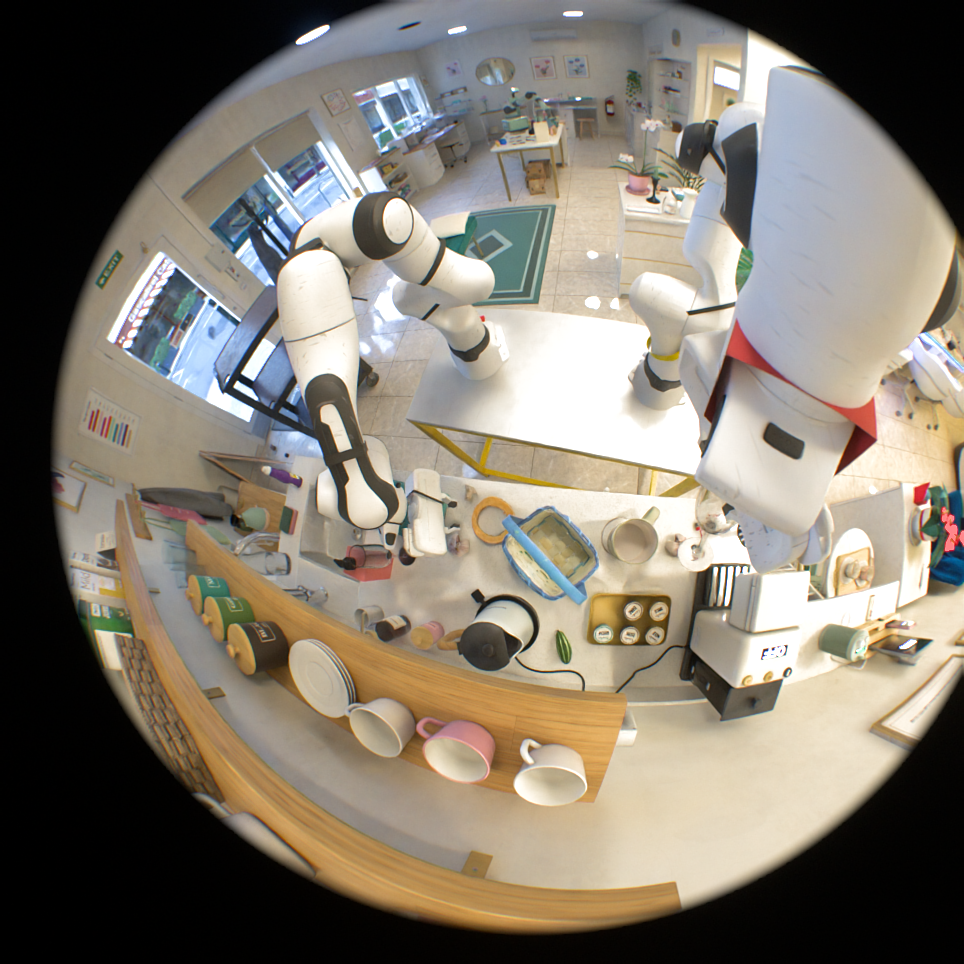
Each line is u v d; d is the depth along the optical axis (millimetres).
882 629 337
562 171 2821
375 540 790
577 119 3145
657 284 472
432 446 1855
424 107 2613
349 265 315
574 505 741
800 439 96
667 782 224
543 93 2598
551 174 2814
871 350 52
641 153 2747
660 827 129
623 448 786
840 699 247
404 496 560
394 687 289
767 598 361
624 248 1524
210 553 400
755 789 137
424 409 913
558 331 922
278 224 1173
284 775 111
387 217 260
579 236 2269
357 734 214
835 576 800
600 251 2170
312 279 248
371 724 244
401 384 2040
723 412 115
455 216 1839
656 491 1579
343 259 294
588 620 655
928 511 468
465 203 2796
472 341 759
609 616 648
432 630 641
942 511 360
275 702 246
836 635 383
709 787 184
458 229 1797
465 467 1781
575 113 3004
